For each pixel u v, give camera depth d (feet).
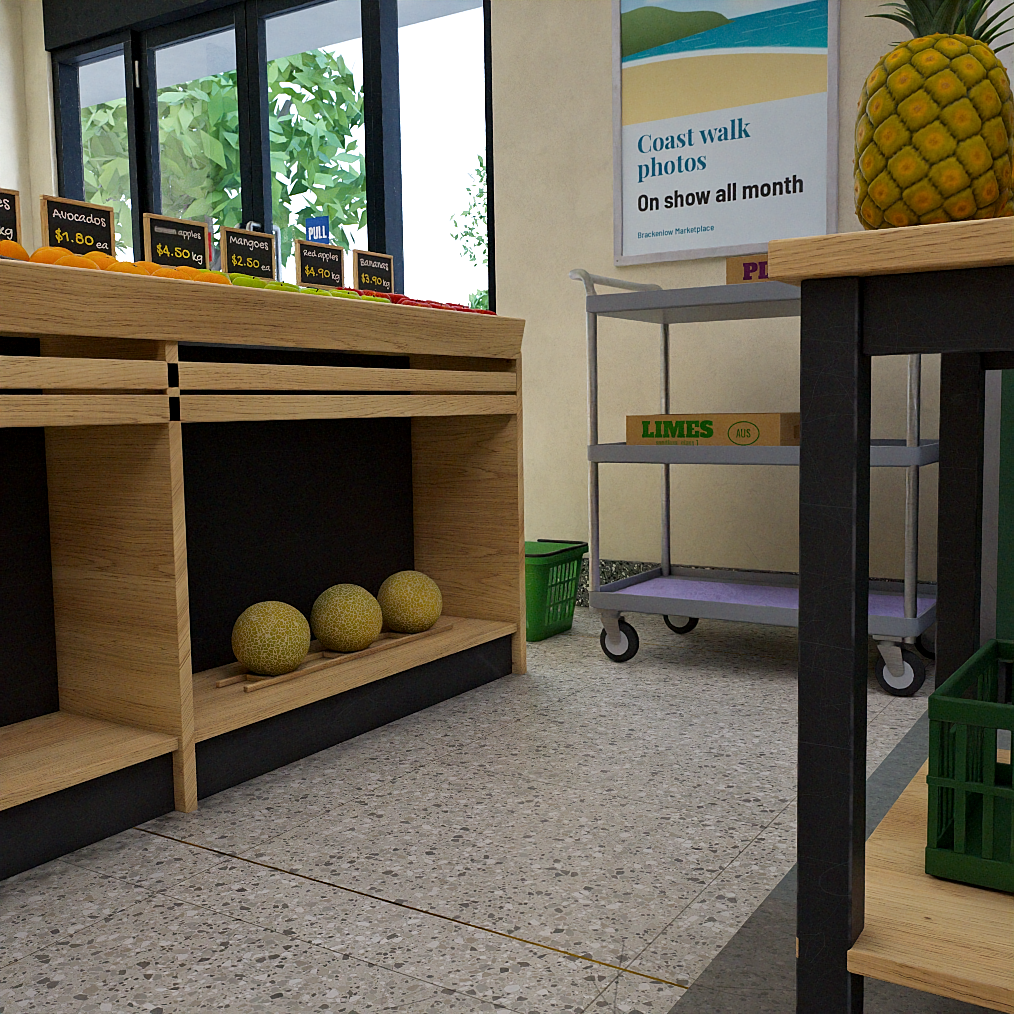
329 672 6.750
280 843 5.086
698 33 9.839
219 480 6.901
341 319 6.257
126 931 4.247
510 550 8.171
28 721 5.782
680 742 6.503
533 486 11.214
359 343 6.444
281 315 5.849
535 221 10.943
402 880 4.665
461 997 3.731
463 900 4.466
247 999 3.741
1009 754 4.373
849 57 9.194
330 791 5.768
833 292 2.723
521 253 11.061
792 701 7.354
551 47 10.685
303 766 6.181
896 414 9.231
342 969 3.931
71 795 5.007
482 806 5.514
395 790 5.767
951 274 2.604
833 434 2.753
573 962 3.953
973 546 4.303
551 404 11.020
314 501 7.655
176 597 5.388
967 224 2.491
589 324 8.347
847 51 9.199
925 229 2.541
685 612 8.113
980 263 2.500
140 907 4.452
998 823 3.589
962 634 4.353
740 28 9.630
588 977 3.848
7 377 4.581
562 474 11.019
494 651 8.031
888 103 2.699
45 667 5.891
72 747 5.317
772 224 9.623
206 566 6.833
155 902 4.495
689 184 10.003
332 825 5.296
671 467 10.375
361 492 8.085
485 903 4.435
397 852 4.960
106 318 4.934
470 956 4.009
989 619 8.512
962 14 3.216
